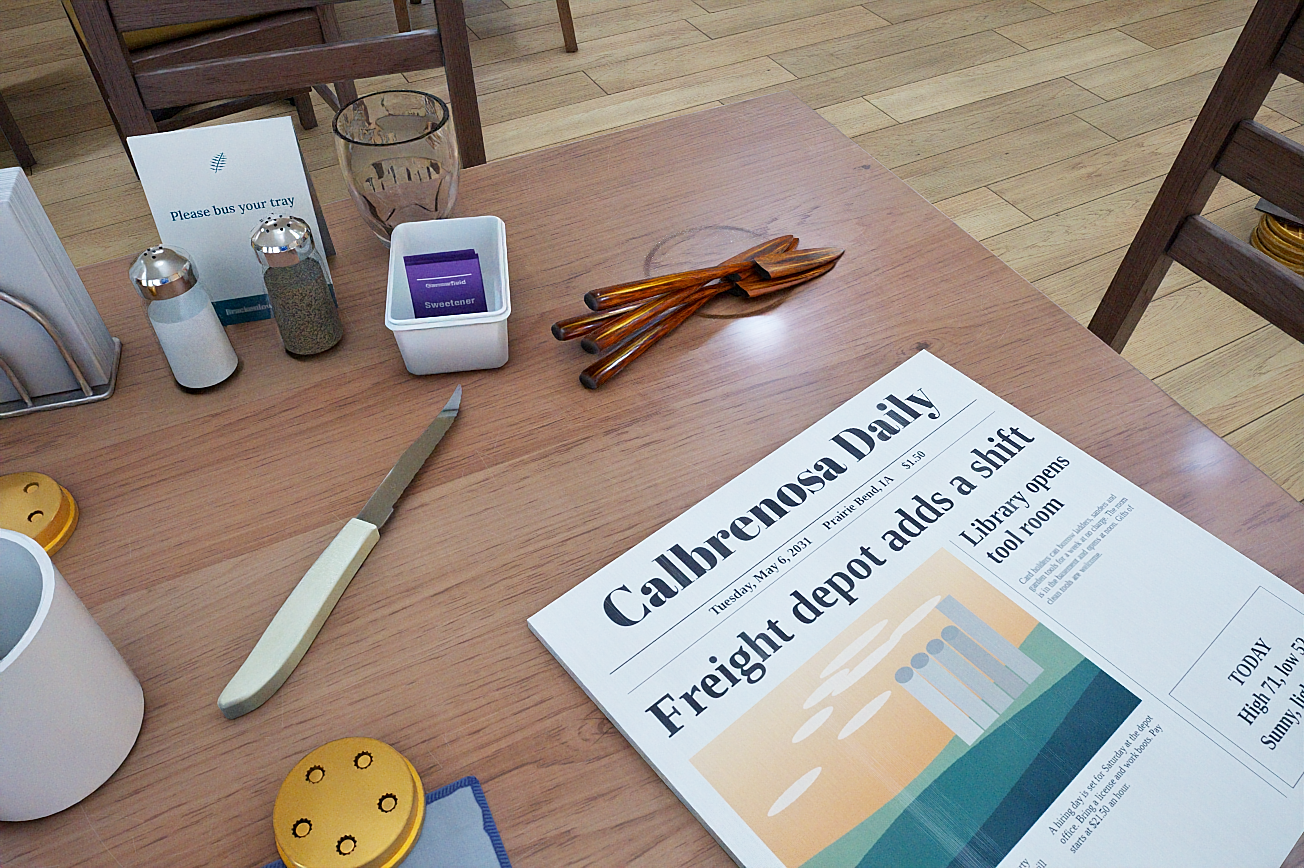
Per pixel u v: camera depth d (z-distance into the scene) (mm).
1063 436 518
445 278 525
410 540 470
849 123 2259
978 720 395
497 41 2578
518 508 484
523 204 677
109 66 1055
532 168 711
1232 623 427
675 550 457
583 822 373
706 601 437
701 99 2342
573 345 571
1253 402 1597
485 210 672
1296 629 424
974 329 581
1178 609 432
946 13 2708
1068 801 371
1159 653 417
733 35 2600
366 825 355
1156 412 531
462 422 526
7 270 476
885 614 431
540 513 481
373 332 579
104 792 380
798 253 618
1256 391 1616
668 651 418
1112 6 2753
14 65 2510
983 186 2069
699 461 506
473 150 1242
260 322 586
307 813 359
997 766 381
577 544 468
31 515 462
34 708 333
